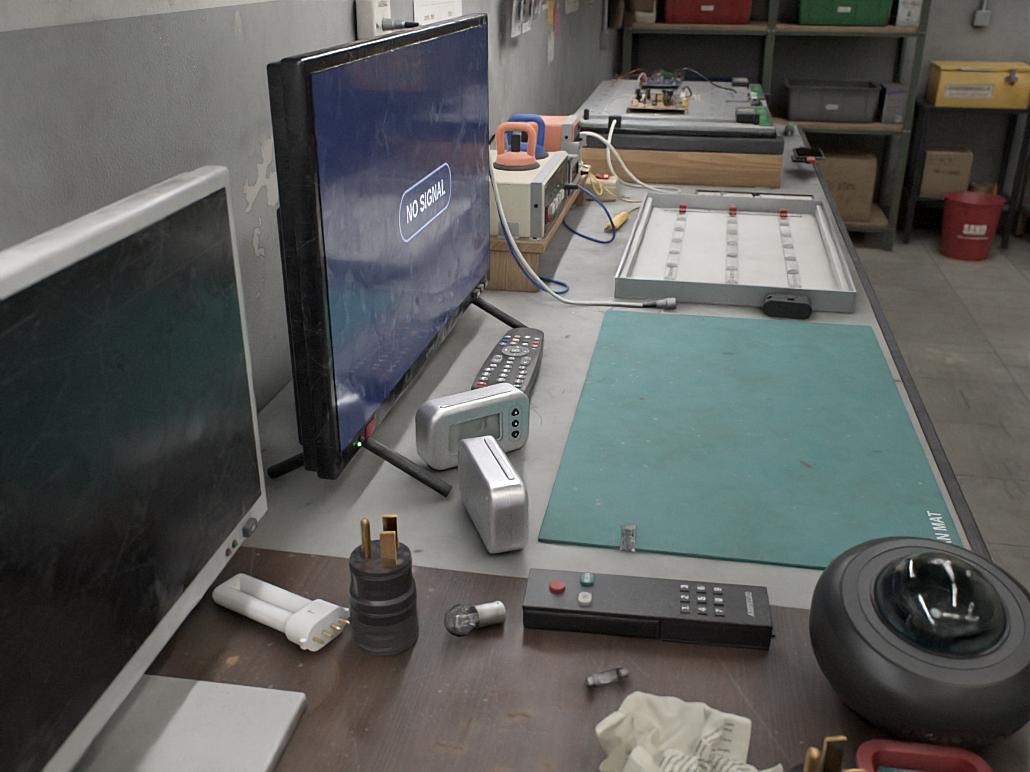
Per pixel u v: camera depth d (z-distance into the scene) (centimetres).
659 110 214.8
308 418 79.8
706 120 206.6
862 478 91.5
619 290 139.3
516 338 118.4
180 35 84.7
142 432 53.6
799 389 110.0
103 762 58.3
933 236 473.1
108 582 51.2
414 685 66.1
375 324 87.0
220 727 60.9
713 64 472.8
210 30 89.6
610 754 56.5
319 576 77.6
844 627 60.7
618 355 119.2
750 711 63.9
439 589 76.1
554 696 65.2
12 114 65.1
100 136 74.6
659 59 476.5
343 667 67.8
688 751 60.0
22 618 44.4
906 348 340.1
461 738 61.7
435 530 83.8
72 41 70.5
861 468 93.2
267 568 78.6
